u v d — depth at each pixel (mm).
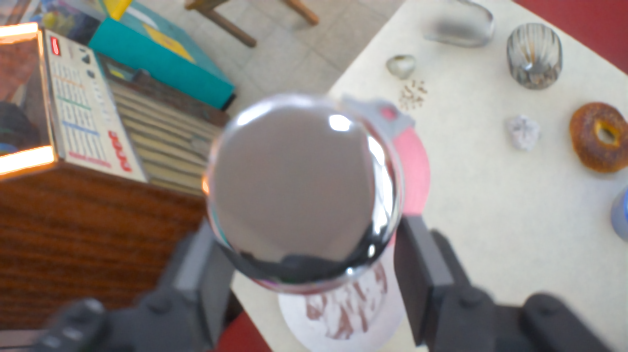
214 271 100
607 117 423
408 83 622
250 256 97
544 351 67
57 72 884
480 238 511
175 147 1097
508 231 493
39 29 997
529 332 72
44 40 949
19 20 1616
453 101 575
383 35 667
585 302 413
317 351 580
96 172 704
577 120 446
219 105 1847
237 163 97
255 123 95
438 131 578
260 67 1866
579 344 62
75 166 664
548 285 446
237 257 98
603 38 687
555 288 440
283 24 1856
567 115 478
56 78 856
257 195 96
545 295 78
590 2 713
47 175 622
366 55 677
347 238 90
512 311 81
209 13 1631
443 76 592
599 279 410
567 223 451
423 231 108
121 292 979
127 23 1342
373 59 667
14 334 806
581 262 429
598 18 698
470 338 69
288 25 1836
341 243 91
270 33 1888
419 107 603
